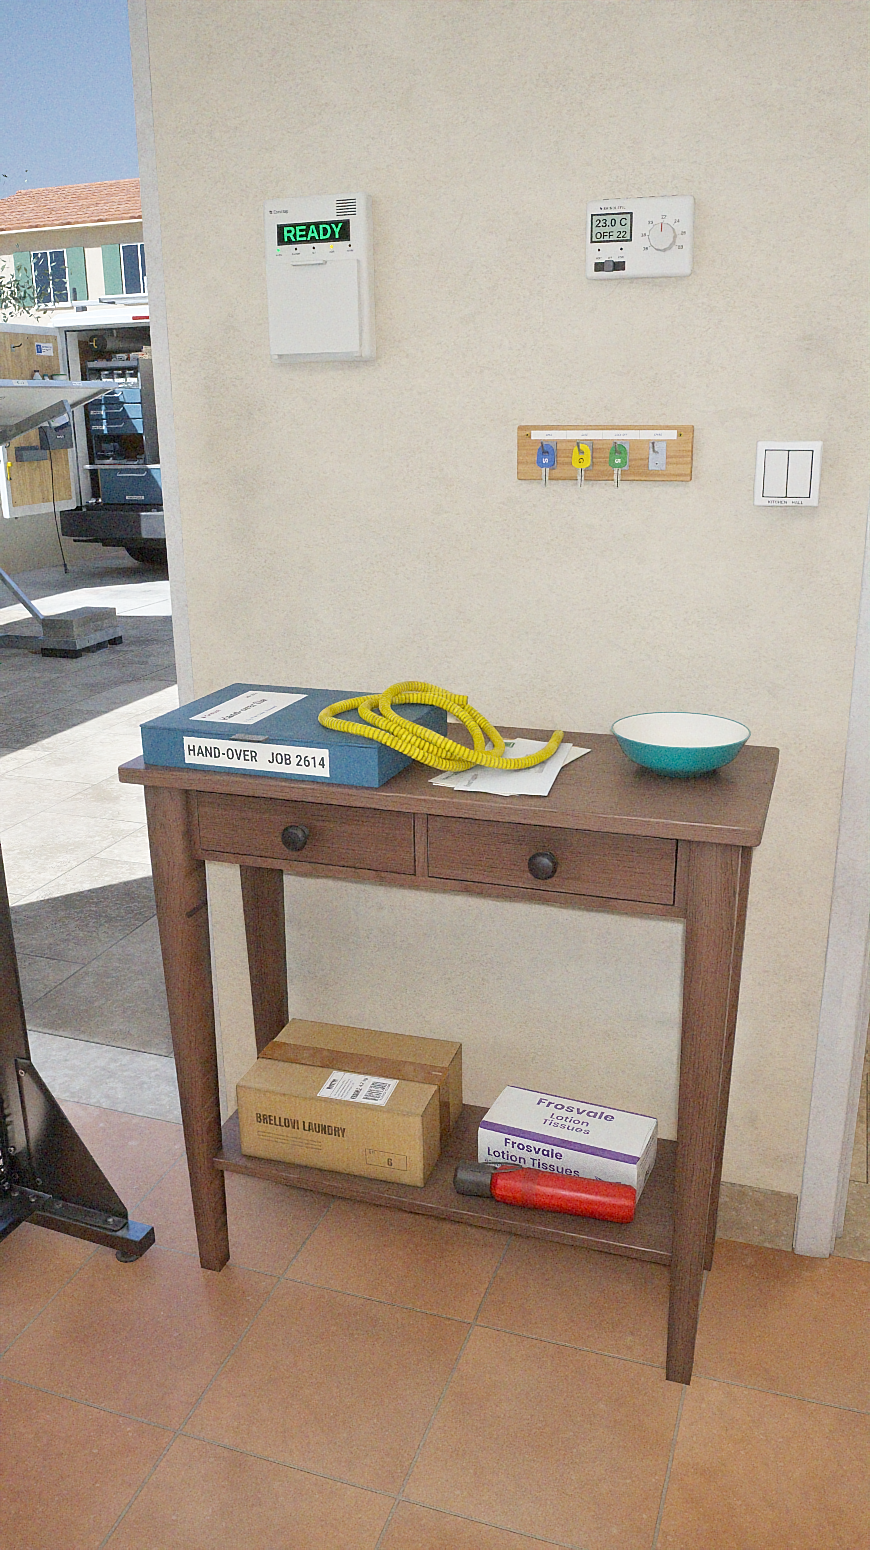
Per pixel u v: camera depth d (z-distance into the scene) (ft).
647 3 4.446
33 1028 8.047
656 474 4.916
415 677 5.601
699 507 4.946
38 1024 8.100
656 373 4.844
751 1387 4.992
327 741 4.588
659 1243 4.933
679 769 4.544
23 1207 5.947
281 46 4.938
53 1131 5.859
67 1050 7.764
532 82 4.664
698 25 4.412
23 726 15.865
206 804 4.952
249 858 4.969
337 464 5.414
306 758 4.647
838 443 4.695
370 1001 6.234
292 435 5.444
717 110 4.480
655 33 4.468
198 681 6.000
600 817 4.258
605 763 4.848
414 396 5.203
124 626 23.177
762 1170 5.770
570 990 5.824
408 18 4.741
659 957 5.615
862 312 4.526
